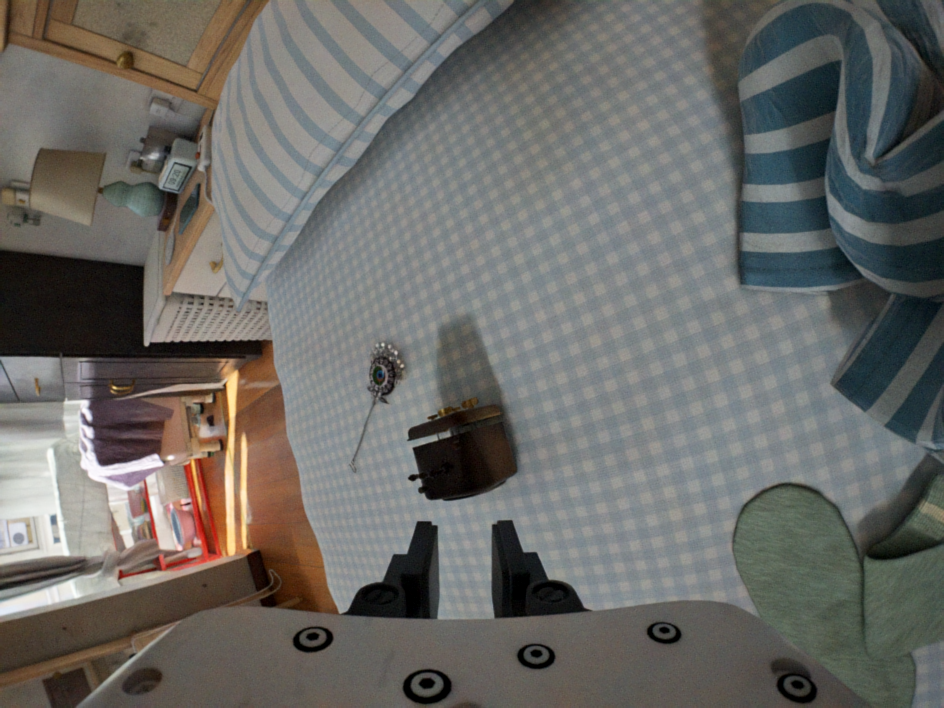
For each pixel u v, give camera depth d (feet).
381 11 0.801
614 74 0.767
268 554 5.404
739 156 0.621
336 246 1.359
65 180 1.914
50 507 5.299
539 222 0.893
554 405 0.861
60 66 1.537
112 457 4.630
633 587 0.735
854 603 0.451
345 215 1.337
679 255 0.705
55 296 3.045
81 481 4.955
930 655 0.331
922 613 0.345
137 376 4.233
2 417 3.410
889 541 0.419
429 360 1.086
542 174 0.887
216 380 5.491
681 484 0.695
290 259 1.577
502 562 0.303
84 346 3.233
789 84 0.414
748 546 0.597
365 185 1.284
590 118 0.807
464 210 1.024
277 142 1.059
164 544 7.611
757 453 0.610
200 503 7.638
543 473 0.871
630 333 0.767
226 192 1.245
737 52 0.593
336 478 1.360
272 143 1.069
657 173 0.725
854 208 0.371
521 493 0.904
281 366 1.574
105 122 2.166
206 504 7.043
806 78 0.387
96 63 1.349
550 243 0.876
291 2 0.966
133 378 4.227
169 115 2.429
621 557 0.756
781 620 0.529
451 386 1.033
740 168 0.621
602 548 0.784
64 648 2.685
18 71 1.357
